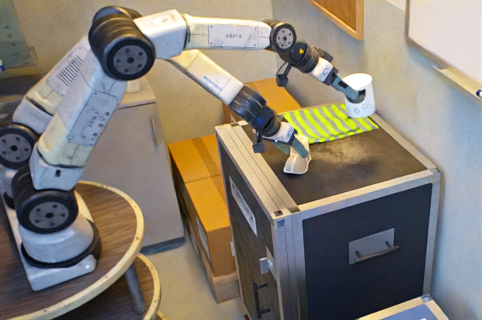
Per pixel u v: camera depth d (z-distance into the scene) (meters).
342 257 1.723
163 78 2.850
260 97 1.470
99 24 1.142
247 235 1.914
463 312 1.903
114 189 1.680
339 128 1.908
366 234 1.719
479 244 1.708
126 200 1.636
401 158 1.783
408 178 1.694
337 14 2.174
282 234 1.568
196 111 3.016
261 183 1.662
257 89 2.857
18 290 1.344
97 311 1.600
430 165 1.754
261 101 1.476
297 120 1.948
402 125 1.958
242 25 1.279
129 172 2.509
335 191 1.634
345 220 1.650
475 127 1.576
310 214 1.577
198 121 3.050
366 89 1.545
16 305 1.306
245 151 1.803
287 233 1.574
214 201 2.515
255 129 1.549
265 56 3.027
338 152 1.806
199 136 3.097
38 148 1.215
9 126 1.433
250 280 2.086
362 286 1.833
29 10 2.448
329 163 1.753
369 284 1.844
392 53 1.894
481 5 1.405
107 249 1.465
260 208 1.636
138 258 1.778
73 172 1.244
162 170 2.574
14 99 2.355
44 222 1.271
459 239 1.806
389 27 1.868
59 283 1.364
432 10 1.601
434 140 1.791
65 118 1.186
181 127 3.025
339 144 1.846
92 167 2.425
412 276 1.924
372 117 1.998
